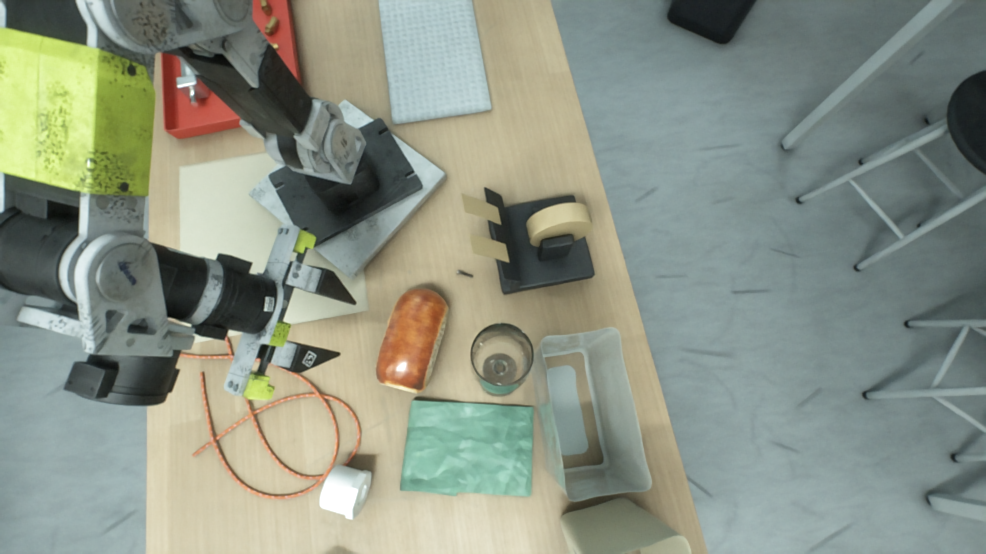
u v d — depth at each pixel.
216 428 0.557
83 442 1.368
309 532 0.525
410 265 0.609
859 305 1.450
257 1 0.726
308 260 0.612
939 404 1.368
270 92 0.373
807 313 1.445
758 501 1.303
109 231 0.265
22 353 1.442
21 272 0.248
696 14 1.668
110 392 0.313
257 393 0.401
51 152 0.243
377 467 0.542
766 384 1.389
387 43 0.696
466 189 0.637
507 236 0.553
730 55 1.707
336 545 0.521
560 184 0.638
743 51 1.711
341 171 0.517
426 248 0.615
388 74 0.689
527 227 0.552
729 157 1.595
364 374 0.572
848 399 1.375
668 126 1.630
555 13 1.769
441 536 0.522
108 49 0.239
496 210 0.550
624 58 1.710
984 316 1.436
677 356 1.415
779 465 1.328
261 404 0.563
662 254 1.503
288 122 0.412
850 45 1.713
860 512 1.293
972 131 1.047
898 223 1.522
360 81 0.687
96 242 0.253
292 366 0.421
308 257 0.613
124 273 0.268
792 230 1.520
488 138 0.658
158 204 0.637
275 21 0.700
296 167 0.496
